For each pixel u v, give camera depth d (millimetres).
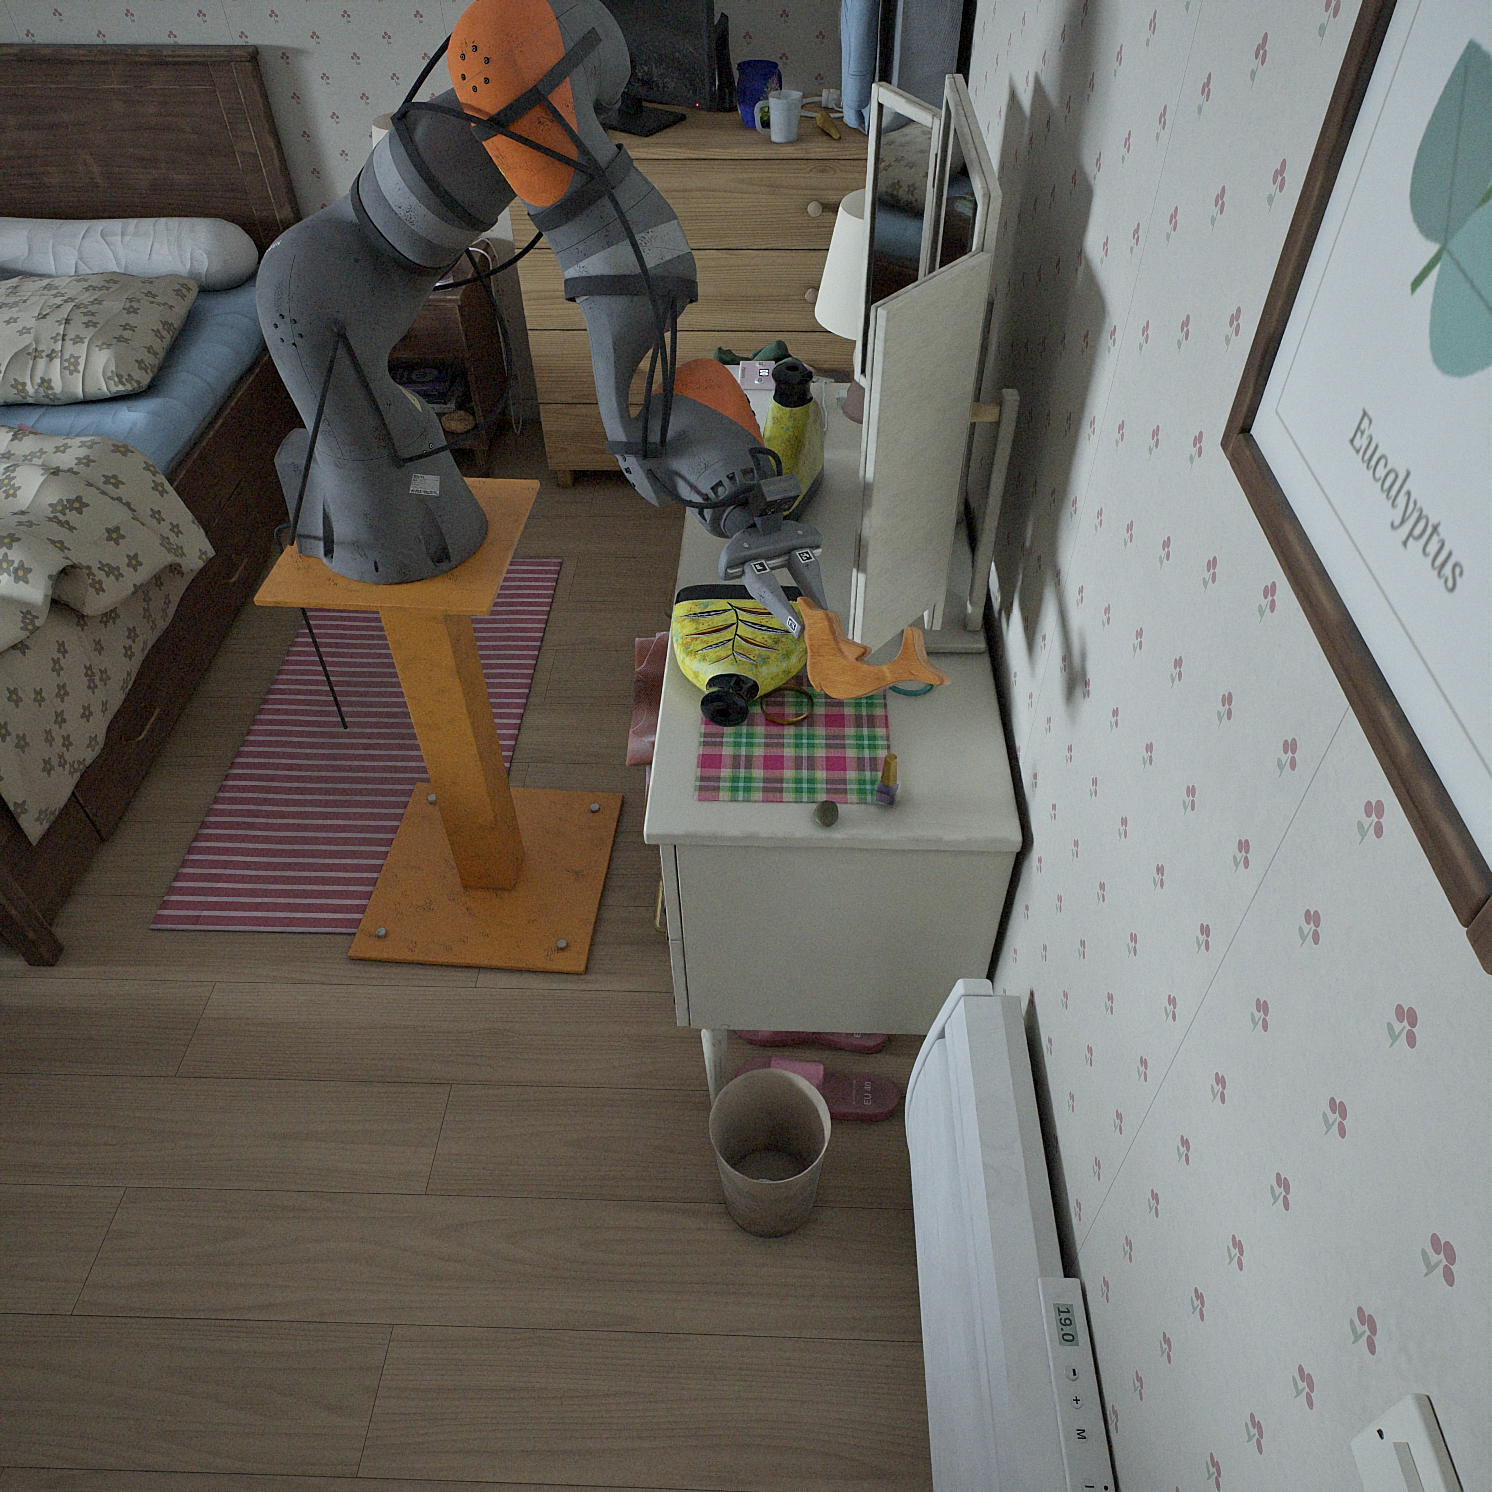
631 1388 1587
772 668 1432
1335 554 583
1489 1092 465
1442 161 496
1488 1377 464
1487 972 441
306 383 1394
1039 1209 1126
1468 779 467
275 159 2940
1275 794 669
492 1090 1909
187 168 2984
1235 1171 719
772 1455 1528
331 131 2946
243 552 2832
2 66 2827
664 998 2032
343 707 2580
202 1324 1654
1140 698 925
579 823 2307
